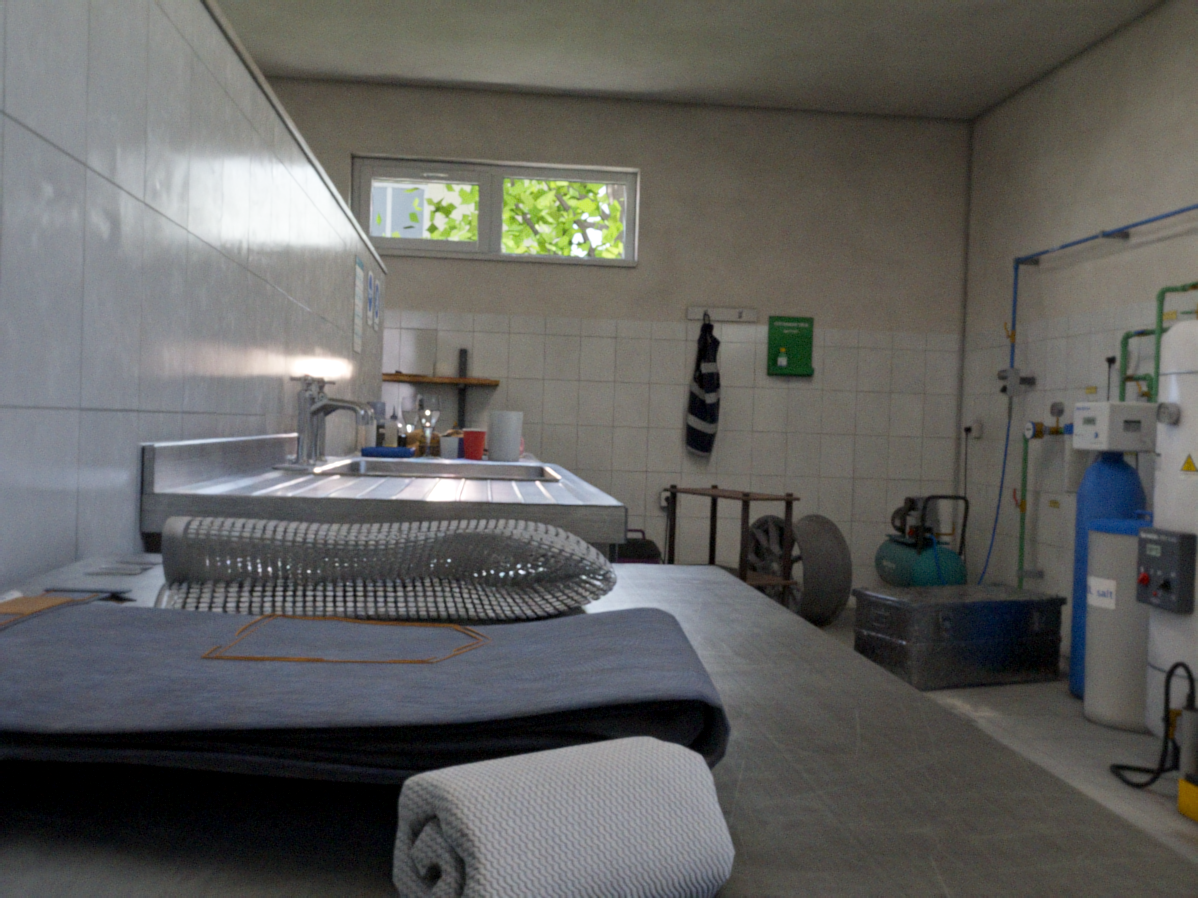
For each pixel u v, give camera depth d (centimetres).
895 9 490.2
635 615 61.4
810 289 649.6
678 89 615.0
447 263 629.8
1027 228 585.6
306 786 46.6
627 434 641.2
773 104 637.3
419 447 364.4
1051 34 514.8
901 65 563.6
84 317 118.3
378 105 624.6
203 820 42.4
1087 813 46.8
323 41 557.5
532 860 29.8
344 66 595.8
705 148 642.3
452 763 45.9
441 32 538.2
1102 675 404.7
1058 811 46.9
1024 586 575.9
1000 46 532.3
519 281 633.8
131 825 41.7
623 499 641.7
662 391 642.6
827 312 650.8
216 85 171.2
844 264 651.3
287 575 92.0
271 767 45.3
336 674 50.4
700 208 642.7
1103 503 437.3
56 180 109.6
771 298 647.6
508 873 29.3
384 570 86.9
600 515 144.8
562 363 636.9
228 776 47.6
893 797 47.8
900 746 55.7
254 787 46.3
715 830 33.3
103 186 122.8
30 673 48.6
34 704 46.0
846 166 650.3
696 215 642.6
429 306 629.3
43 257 107.0
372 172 632.9
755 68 575.3
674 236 641.6
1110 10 484.6
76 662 50.1
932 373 657.4
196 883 36.8
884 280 653.7
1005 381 573.3
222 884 36.7
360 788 46.6
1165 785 337.2
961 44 531.1
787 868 39.7
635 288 640.0
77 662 50.1
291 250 239.9
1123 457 444.4
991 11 489.3
